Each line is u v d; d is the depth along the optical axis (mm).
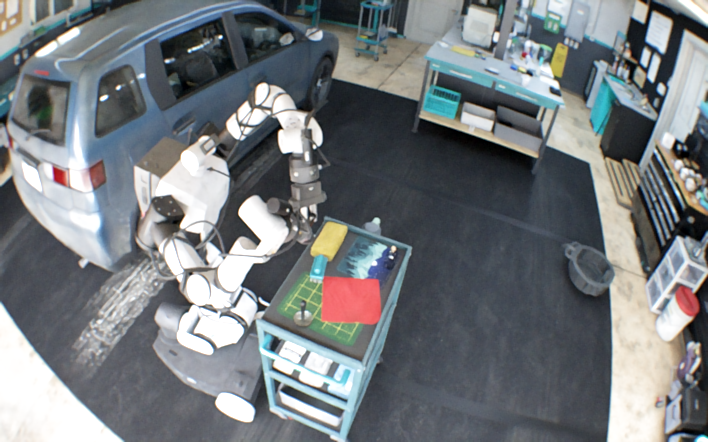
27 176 1883
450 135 4399
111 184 1852
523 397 2092
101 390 1716
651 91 4271
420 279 2738
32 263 2214
